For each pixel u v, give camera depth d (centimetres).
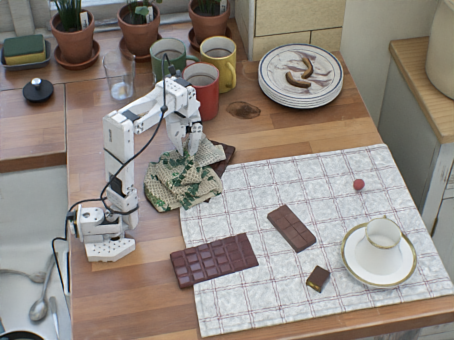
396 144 182.1
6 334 140.6
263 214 137.0
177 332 119.7
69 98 161.4
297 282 126.1
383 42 175.7
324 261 129.3
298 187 142.0
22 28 174.5
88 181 143.6
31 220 161.9
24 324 151.6
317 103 156.1
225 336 119.2
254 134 153.2
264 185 142.3
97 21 179.8
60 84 164.8
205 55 156.6
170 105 124.1
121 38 173.6
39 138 152.3
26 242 165.6
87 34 163.4
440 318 123.7
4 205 157.3
